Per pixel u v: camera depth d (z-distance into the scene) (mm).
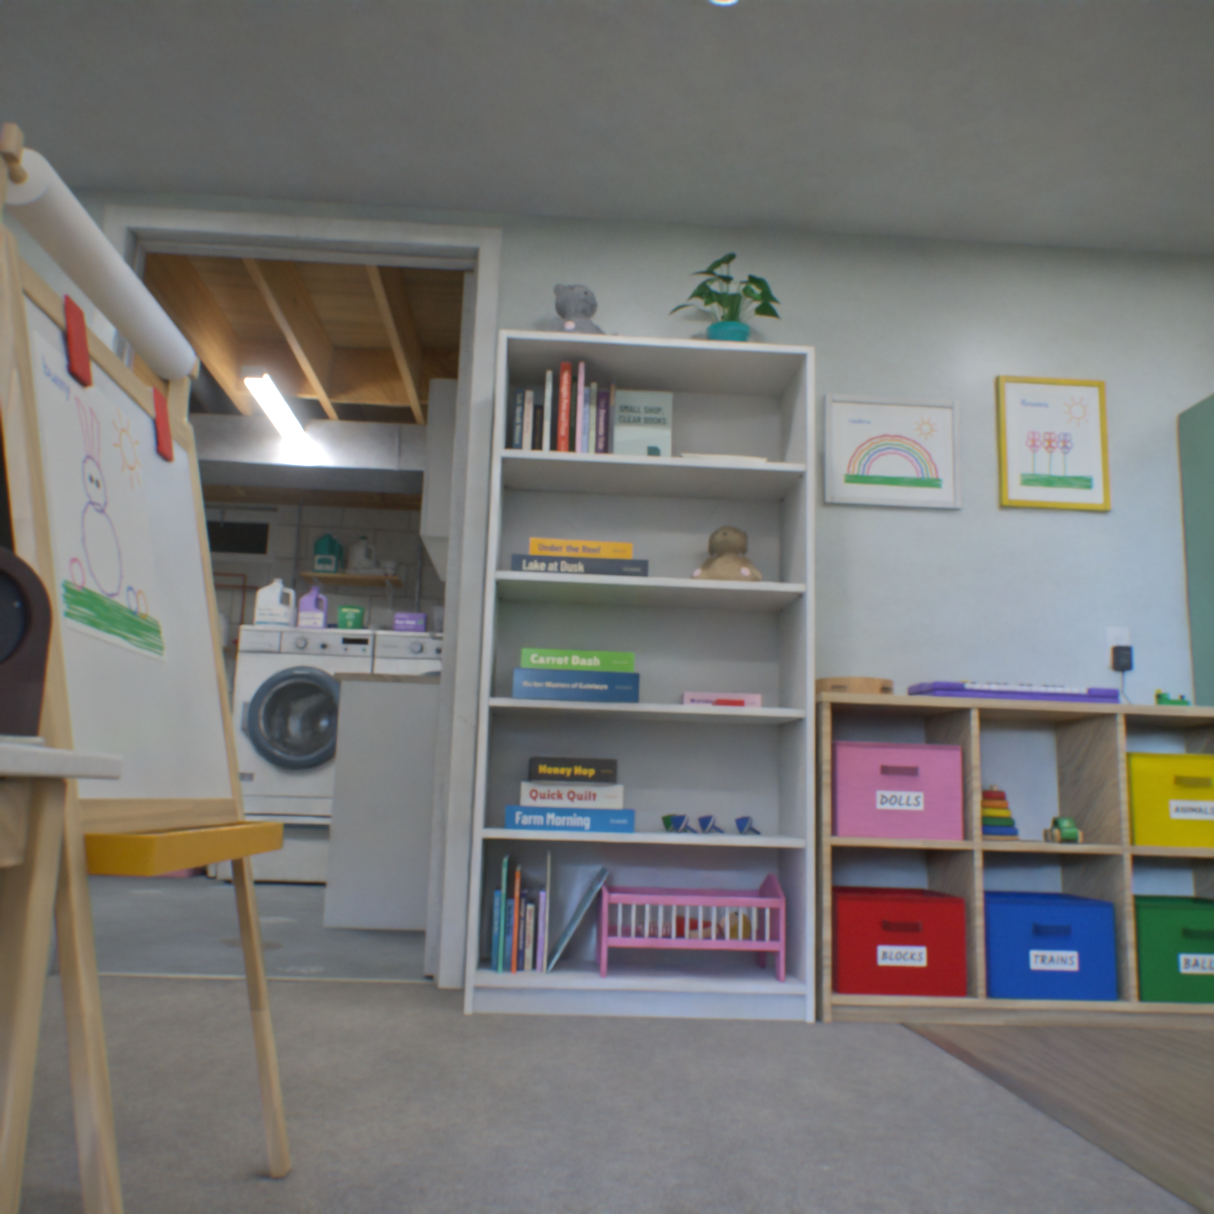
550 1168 1425
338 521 6589
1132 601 2999
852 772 2555
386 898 3846
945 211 3004
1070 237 3118
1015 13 2251
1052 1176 1459
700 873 2776
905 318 3102
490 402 2974
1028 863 2838
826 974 2459
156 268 3851
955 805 2555
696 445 2968
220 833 1136
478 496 2927
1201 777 2578
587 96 2563
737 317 2847
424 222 3068
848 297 3103
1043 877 2834
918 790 2556
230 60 2477
